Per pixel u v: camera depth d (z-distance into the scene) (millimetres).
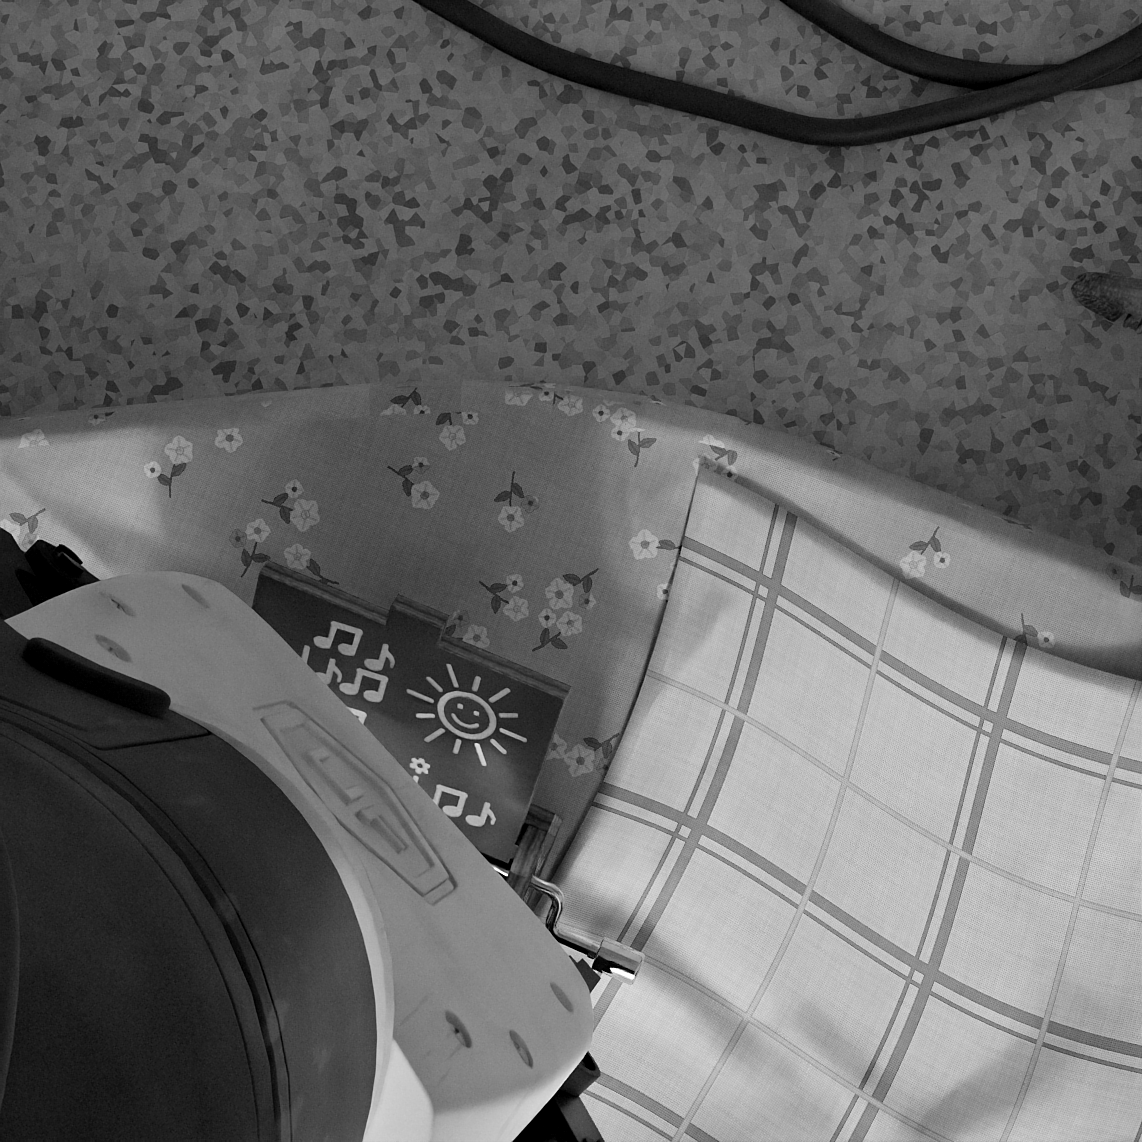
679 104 540
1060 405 538
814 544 482
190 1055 206
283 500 484
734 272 542
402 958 320
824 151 545
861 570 482
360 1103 272
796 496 484
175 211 543
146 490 484
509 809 431
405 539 483
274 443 485
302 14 548
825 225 543
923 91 546
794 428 538
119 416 488
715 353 540
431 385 490
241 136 545
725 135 545
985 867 476
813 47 547
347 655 421
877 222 543
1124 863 475
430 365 540
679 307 541
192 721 282
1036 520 536
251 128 545
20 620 321
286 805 278
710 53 547
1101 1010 472
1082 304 538
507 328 541
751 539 482
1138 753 476
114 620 337
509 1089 326
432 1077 304
